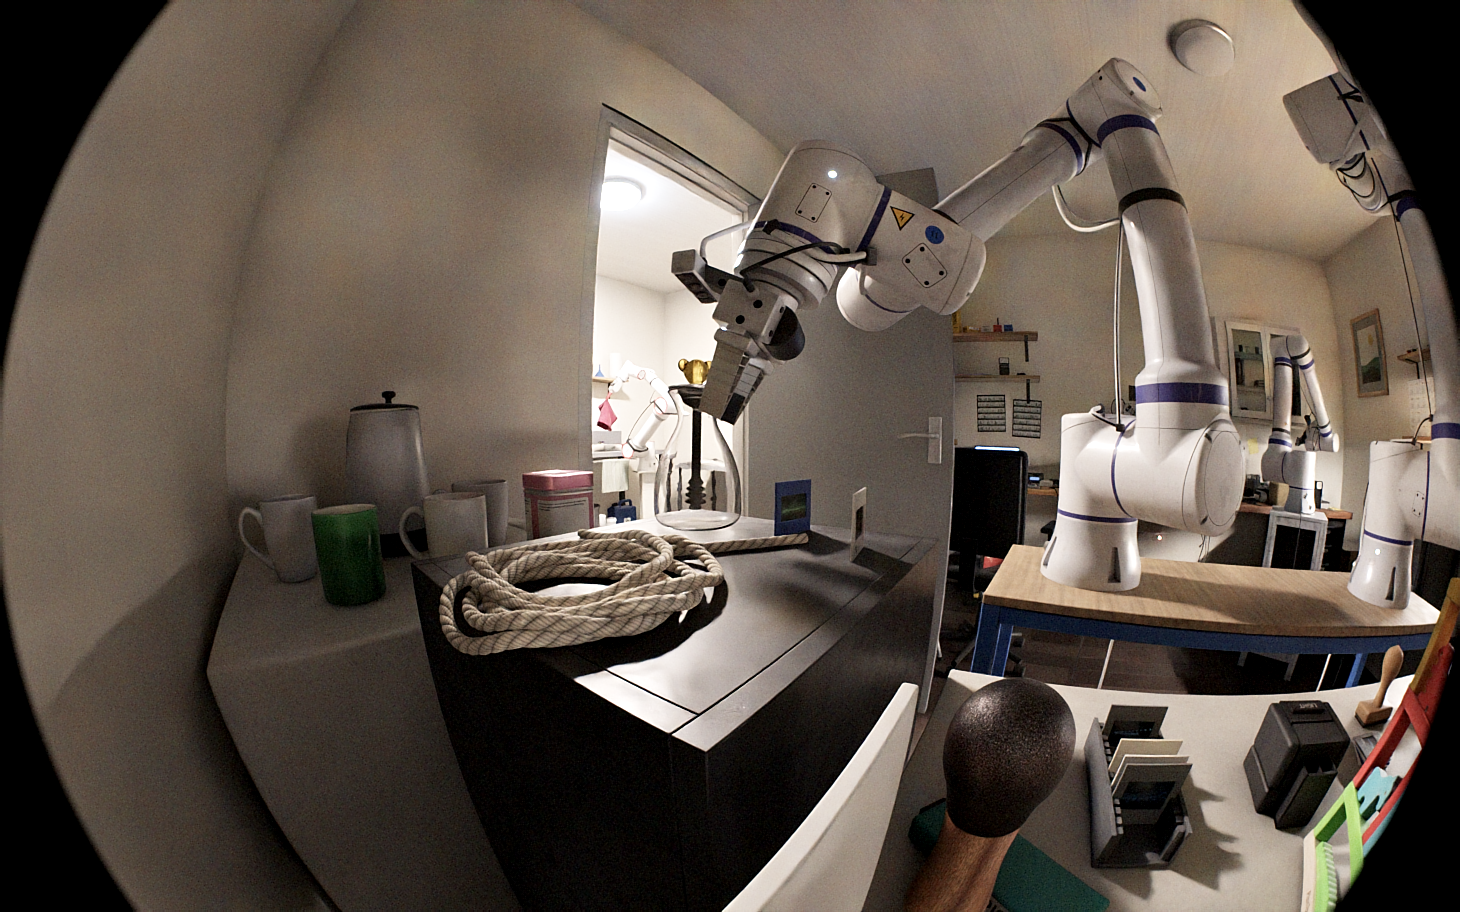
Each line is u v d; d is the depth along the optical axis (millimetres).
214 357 339
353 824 237
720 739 127
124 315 73
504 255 909
